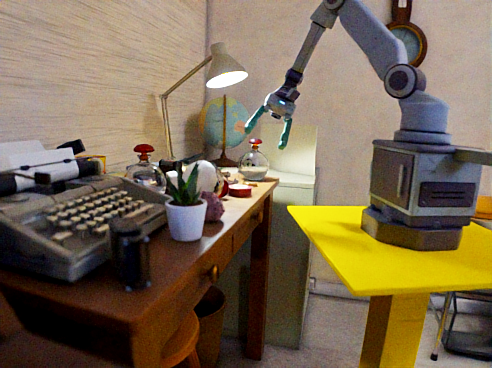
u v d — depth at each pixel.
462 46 1.345
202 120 1.449
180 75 1.444
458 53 1.355
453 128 1.418
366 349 0.822
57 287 0.356
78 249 0.395
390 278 0.513
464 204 0.622
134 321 0.308
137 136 1.164
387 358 0.744
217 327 1.125
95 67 0.914
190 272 0.432
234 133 1.436
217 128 1.416
